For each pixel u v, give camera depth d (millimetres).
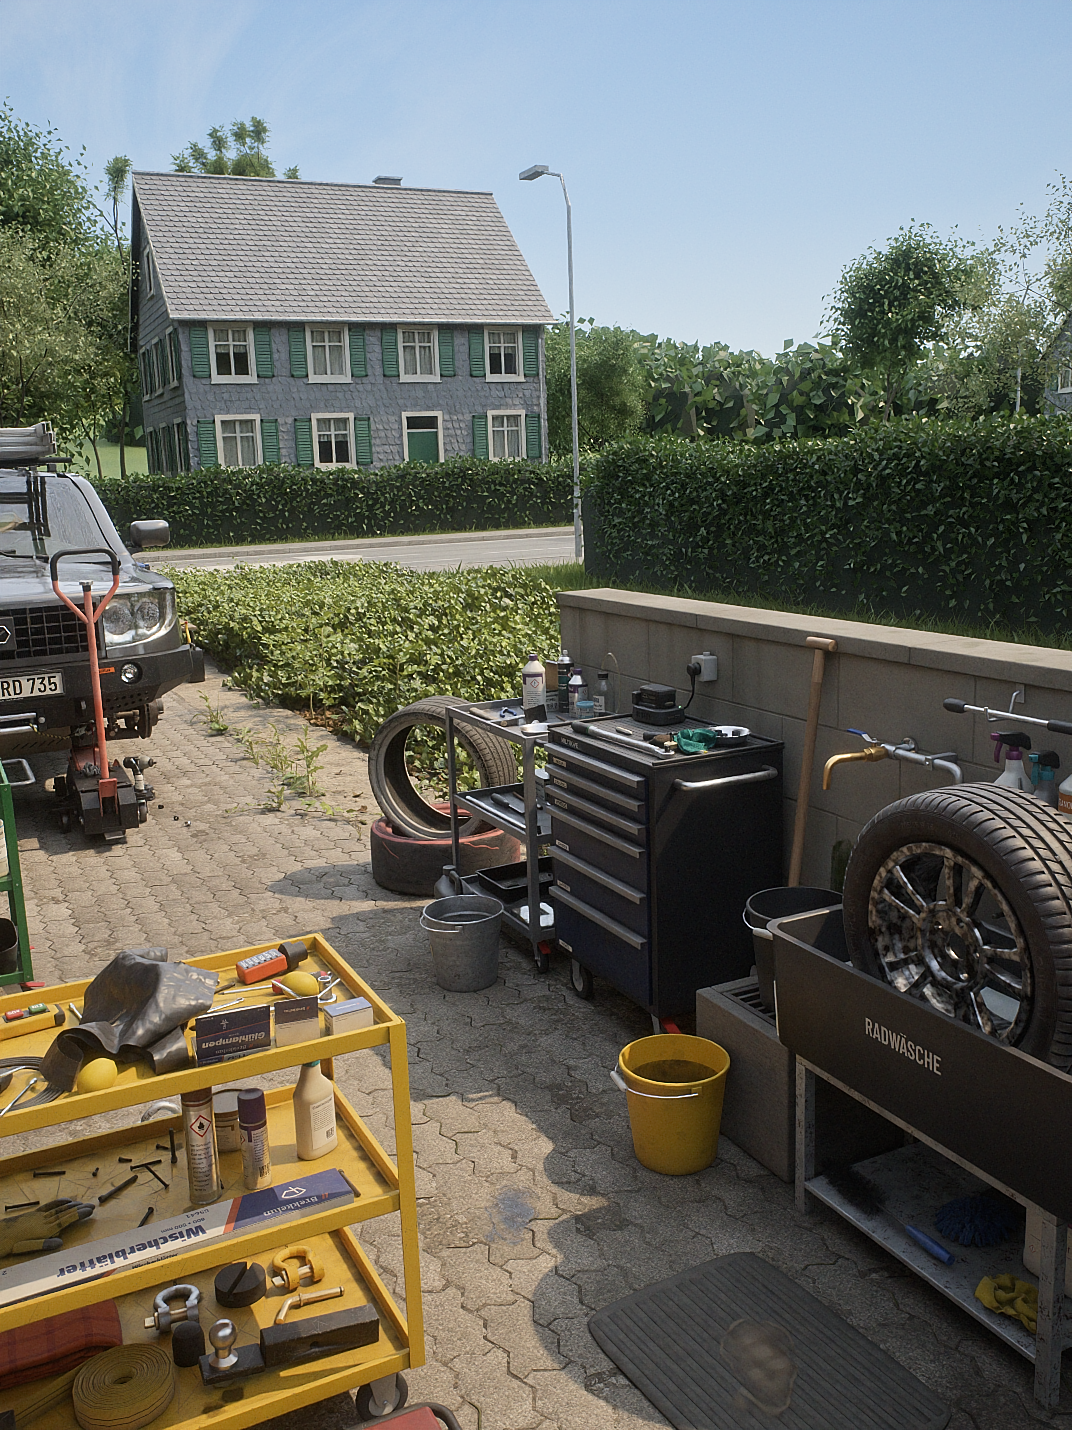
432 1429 2148
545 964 4318
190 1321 2330
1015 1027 2352
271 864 5706
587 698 4618
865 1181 2789
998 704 2961
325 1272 2551
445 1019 4019
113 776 6356
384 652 9681
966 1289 2492
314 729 8724
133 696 6265
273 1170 2349
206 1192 2244
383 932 4803
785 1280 2669
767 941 3105
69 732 6388
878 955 2679
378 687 9041
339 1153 2399
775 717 3750
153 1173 2300
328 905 5127
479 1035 3894
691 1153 3071
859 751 3427
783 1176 3038
